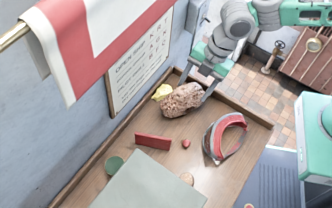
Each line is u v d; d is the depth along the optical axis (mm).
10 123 504
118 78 737
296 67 2038
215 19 2274
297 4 668
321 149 972
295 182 1630
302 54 1940
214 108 1016
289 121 2113
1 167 545
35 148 607
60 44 381
